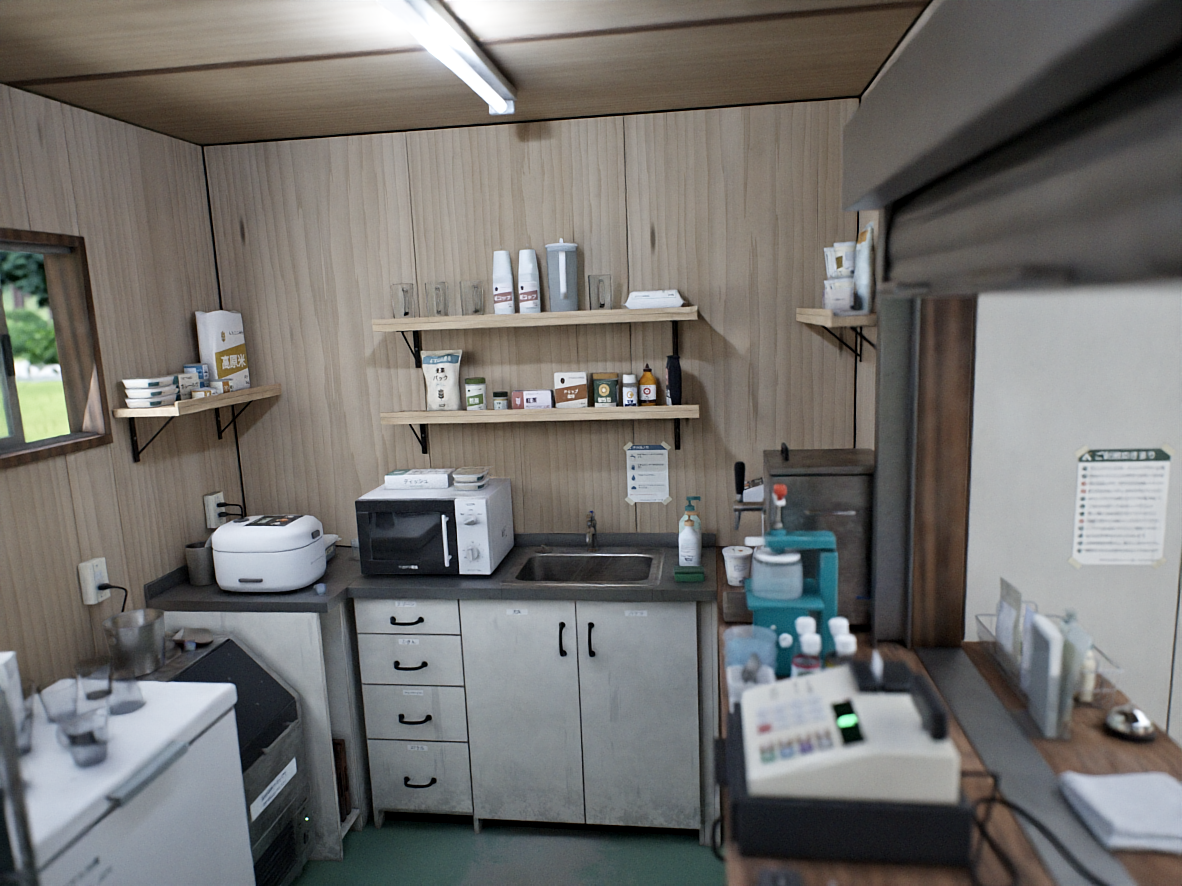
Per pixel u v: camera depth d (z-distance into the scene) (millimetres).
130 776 1751
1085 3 690
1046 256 1013
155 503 2730
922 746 1266
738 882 1254
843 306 2271
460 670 2732
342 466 3160
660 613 2601
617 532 3056
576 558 2961
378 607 2733
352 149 2939
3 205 2159
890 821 1265
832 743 1312
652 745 2685
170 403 2615
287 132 2870
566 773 2746
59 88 2242
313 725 2662
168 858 1875
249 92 2354
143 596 2665
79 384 2473
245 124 2730
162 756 1827
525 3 1761
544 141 2844
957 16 1037
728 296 2851
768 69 2336
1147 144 779
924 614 2045
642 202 2835
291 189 2996
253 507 3242
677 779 2694
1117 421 2045
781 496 1868
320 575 2772
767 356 2869
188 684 2144
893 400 2007
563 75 2311
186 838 1939
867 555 2134
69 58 1998
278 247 3041
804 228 2777
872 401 2566
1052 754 1562
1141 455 2050
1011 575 2147
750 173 2770
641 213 2842
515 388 3012
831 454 2261
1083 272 874
